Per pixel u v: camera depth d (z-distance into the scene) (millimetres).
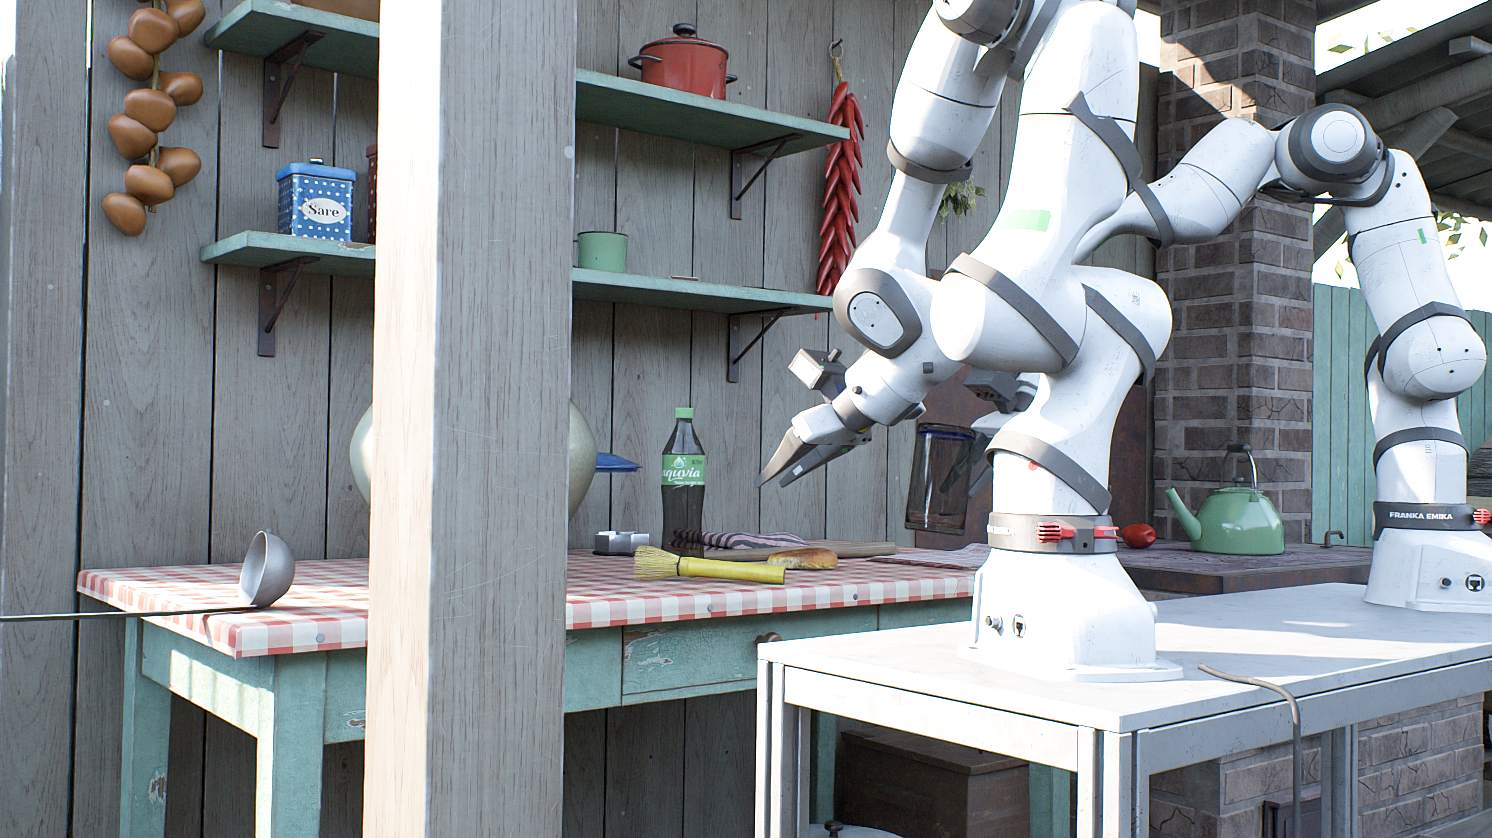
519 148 777
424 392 753
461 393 753
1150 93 3425
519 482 776
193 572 1833
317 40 1902
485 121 763
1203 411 3281
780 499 2650
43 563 1827
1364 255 1831
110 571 1831
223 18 1888
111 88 1886
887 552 2267
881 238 1620
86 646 1863
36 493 1822
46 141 1832
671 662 1681
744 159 2596
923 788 2520
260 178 2014
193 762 1951
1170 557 2788
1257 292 3195
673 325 2487
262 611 1423
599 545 2227
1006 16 1258
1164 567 2530
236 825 1989
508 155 772
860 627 1885
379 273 808
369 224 2039
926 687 1168
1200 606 1749
